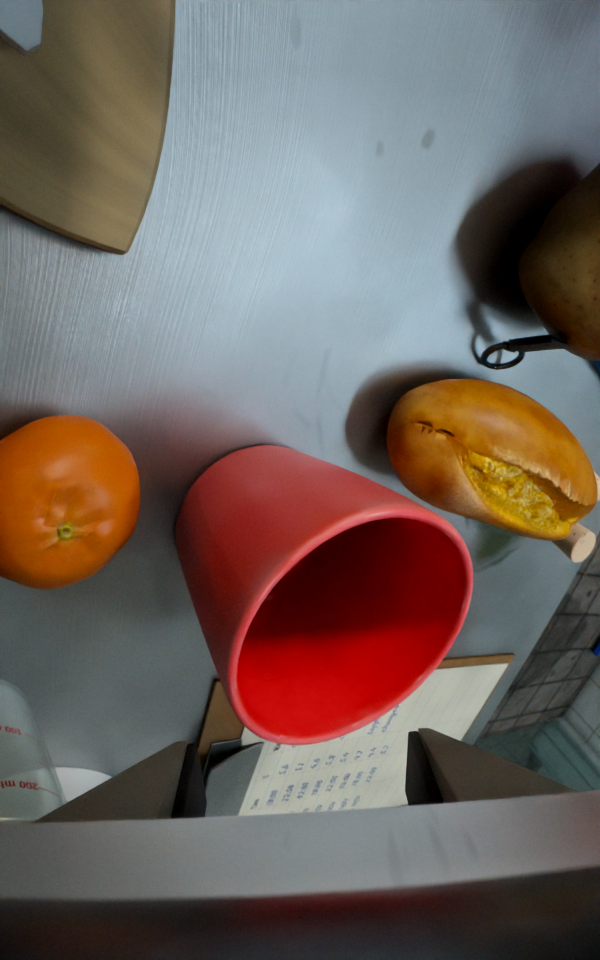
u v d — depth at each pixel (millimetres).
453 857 53
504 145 167
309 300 196
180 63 122
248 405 225
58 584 195
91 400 192
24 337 158
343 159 151
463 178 169
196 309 181
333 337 214
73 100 110
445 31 142
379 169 157
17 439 164
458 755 104
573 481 246
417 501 310
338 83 137
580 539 347
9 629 249
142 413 206
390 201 167
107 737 330
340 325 211
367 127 147
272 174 146
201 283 172
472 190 174
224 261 168
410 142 154
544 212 191
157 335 183
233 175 142
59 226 125
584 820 55
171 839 57
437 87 148
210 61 124
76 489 171
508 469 239
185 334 188
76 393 187
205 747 374
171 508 246
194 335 190
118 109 114
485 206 181
